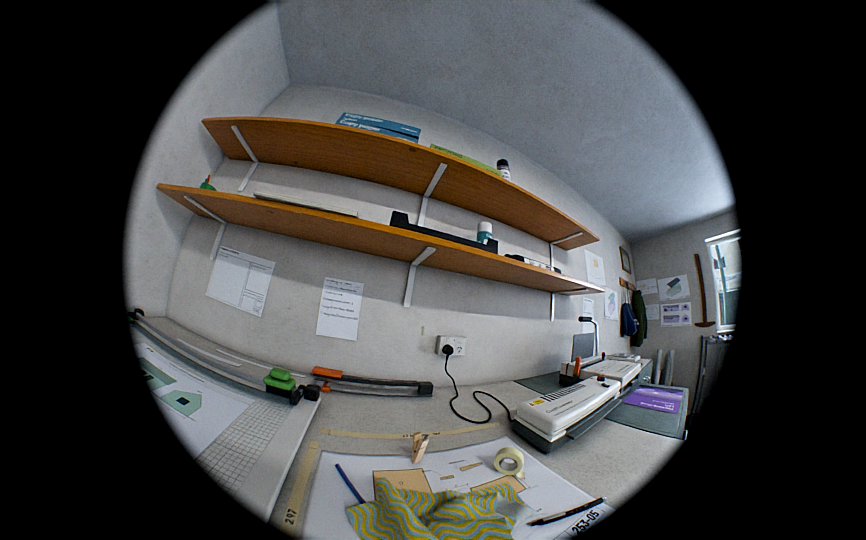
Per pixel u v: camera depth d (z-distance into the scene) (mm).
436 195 759
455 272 743
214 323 385
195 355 208
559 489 124
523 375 754
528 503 114
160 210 227
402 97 841
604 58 329
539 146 1016
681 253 1064
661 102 322
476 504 121
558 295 945
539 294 888
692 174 515
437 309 689
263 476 85
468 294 746
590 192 1266
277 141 457
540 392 556
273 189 562
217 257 433
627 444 159
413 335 638
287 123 391
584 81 493
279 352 466
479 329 729
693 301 842
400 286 663
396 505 106
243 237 490
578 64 425
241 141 409
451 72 663
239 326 427
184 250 366
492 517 94
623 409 298
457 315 710
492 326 752
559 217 730
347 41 480
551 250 988
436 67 644
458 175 616
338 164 604
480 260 537
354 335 567
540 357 811
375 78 713
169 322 265
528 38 402
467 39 477
